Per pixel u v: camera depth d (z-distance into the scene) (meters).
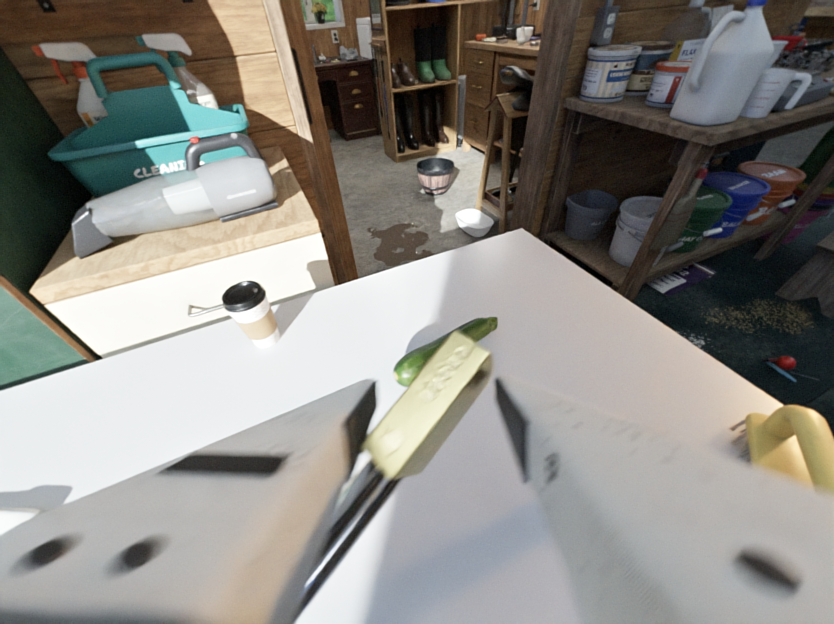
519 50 2.370
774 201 1.625
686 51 1.300
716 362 0.491
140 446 0.448
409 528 0.360
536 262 0.696
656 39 1.397
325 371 0.521
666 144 1.821
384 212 2.589
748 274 1.807
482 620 0.304
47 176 0.736
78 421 0.482
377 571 0.335
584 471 0.053
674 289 1.720
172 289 0.648
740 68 0.910
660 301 1.696
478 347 0.098
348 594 0.323
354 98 3.734
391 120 3.115
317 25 3.715
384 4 2.540
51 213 0.707
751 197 1.482
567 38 1.239
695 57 0.982
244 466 0.058
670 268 1.553
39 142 0.750
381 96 3.149
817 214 1.817
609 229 1.777
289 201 0.751
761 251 1.861
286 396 0.492
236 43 0.885
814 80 1.113
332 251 1.381
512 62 2.508
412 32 2.997
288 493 0.053
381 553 0.345
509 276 0.667
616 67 1.204
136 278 0.609
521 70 1.679
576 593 0.051
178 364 0.550
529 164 1.611
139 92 0.754
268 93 0.977
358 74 3.610
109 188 0.751
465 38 3.740
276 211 0.718
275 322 0.554
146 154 0.736
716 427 0.420
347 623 0.308
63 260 0.621
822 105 1.100
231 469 0.057
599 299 0.603
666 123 1.070
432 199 2.705
